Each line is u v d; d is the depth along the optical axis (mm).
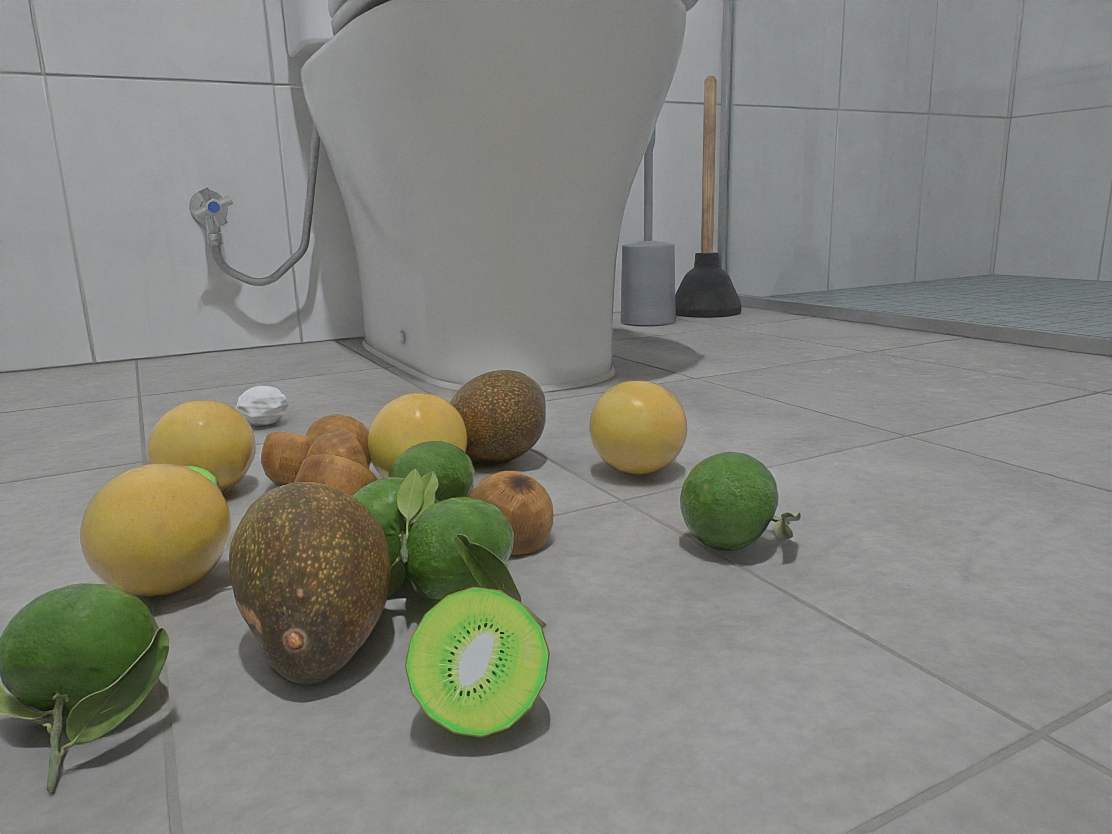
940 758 292
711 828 263
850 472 605
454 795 281
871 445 671
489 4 708
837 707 324
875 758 293
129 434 773
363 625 346
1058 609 396
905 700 327
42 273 1112
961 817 264
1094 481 571
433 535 384
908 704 324
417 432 558
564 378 912
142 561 403
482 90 752
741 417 771
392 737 313
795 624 389
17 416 860
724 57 1555
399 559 397
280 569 336
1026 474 590
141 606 331
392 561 418
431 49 750
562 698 335
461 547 372
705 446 682
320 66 981
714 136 1441
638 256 1359
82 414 860
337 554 344
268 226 1239
